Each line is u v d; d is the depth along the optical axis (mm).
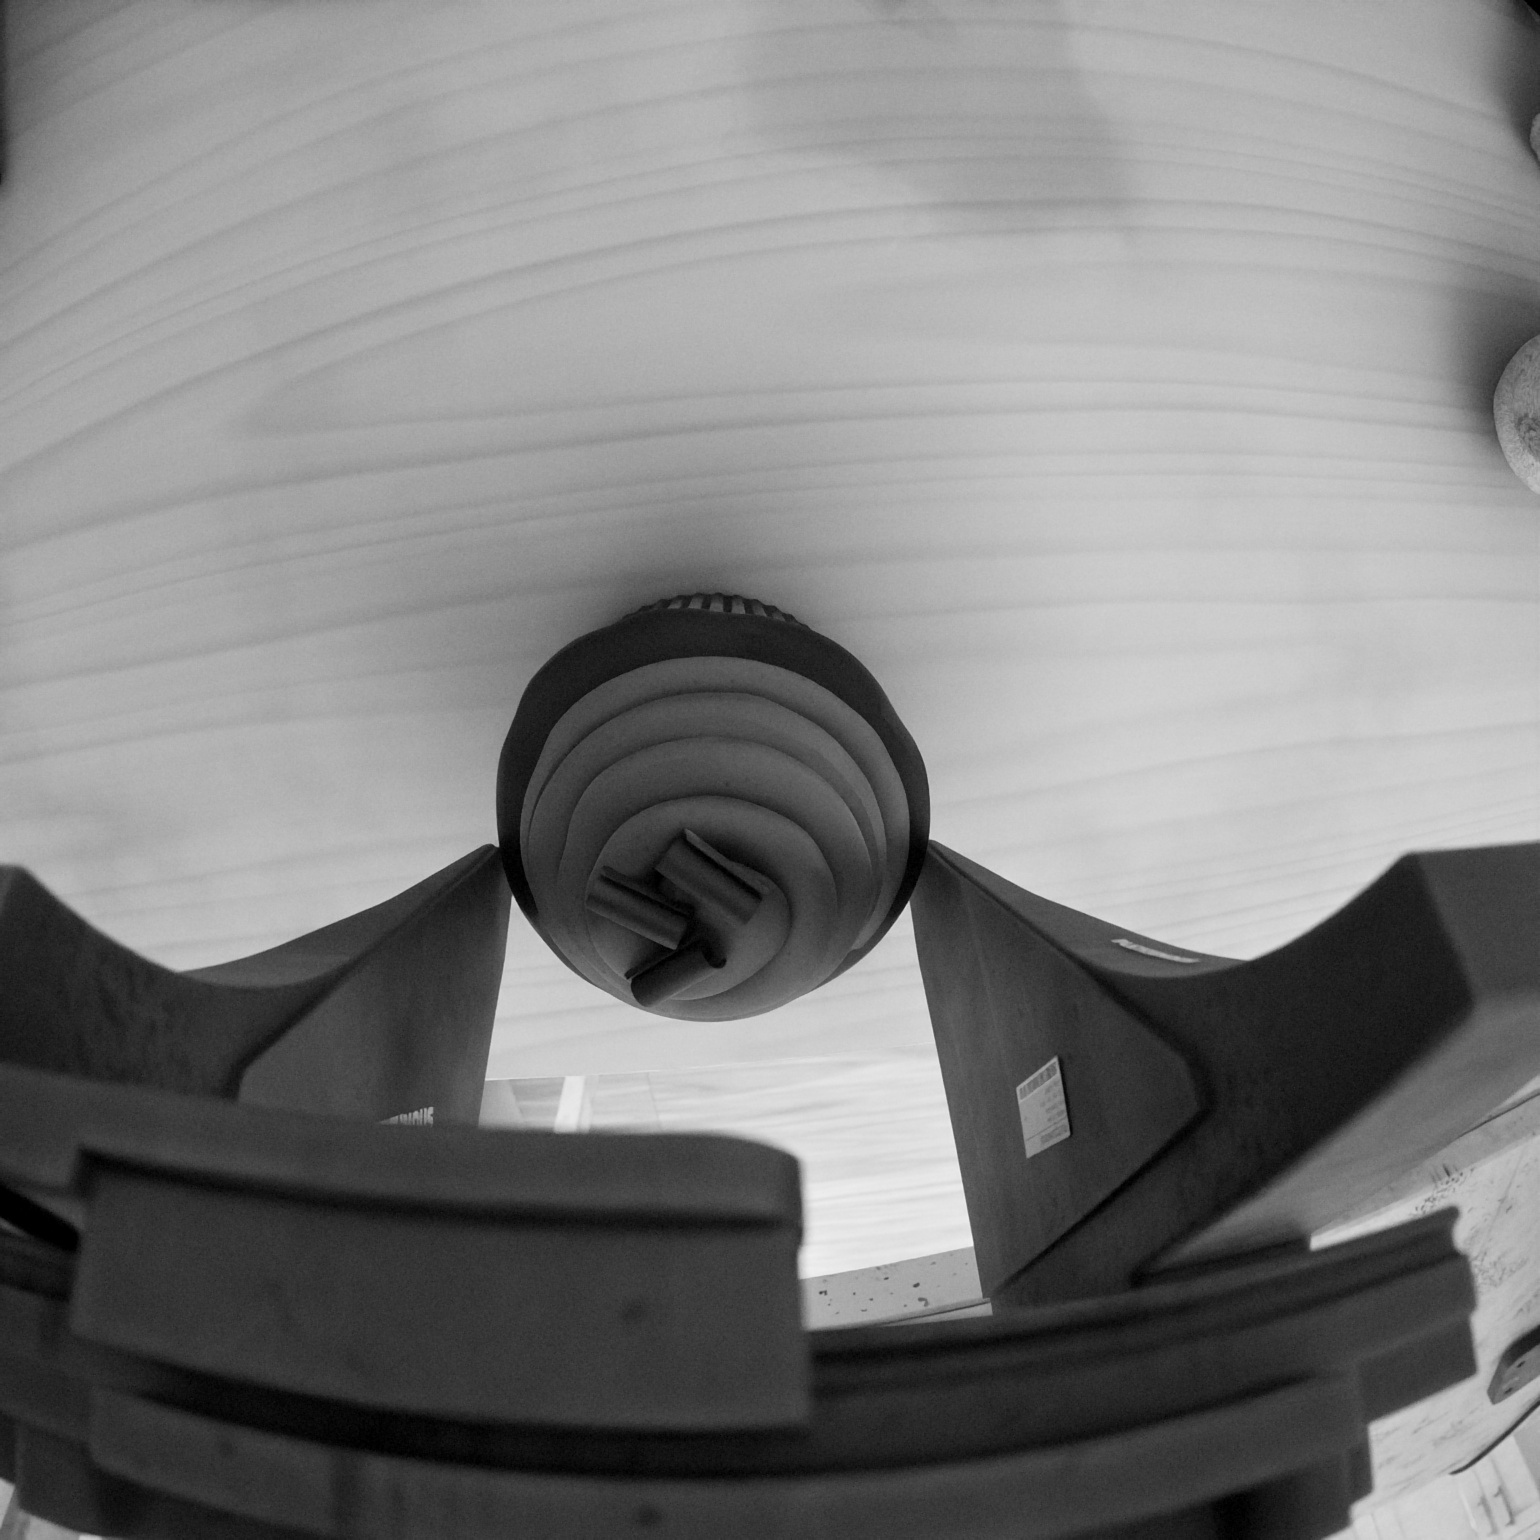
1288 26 118
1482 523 157
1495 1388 307
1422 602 165
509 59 127
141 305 140
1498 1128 232
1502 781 182
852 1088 1320
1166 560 164
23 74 113
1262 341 146
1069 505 160
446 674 172
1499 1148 226
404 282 143
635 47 127
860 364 151
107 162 127
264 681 172
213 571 163
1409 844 189
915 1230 1455
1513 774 181
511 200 138
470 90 129
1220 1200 62
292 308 144
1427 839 188
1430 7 109
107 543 159
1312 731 177
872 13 124
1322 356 146
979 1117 122
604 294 145
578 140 134
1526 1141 223
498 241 141
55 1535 1335
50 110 119
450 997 121
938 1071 1310
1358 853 189
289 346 146
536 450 156
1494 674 171
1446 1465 373
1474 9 106
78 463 152
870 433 156
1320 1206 65
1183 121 129
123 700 173
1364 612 167
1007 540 163
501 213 139
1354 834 187
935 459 157
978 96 130
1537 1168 230
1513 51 109
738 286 145
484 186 137
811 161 136
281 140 130
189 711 174
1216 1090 64
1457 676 172
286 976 81
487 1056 140
